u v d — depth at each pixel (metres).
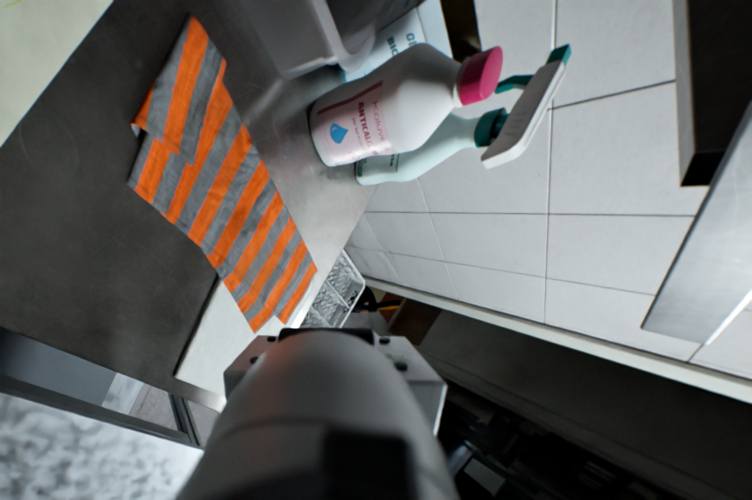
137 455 0.564
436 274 0.917
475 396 1.746
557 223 0.512
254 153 0.407
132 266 0.402
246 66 0.368
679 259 0.160
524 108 0.308
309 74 0.409
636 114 0.337
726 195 0.127
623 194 0.411
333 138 0.413
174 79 0.329
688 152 0.149
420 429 0.055
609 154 0.384
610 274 0.527
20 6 0.263
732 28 0.146
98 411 0.516
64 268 0.364
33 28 0.272
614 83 0.328
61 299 0.377
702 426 1.045
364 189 0.543
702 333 0.187
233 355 0.551
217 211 0.425
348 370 0.062
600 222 0.463
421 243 0.830
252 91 0.383
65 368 0.956
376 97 0.324
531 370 1.467
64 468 0.498
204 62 0.335
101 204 0.355
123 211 0.369
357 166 0.504
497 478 4.978
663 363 0.599
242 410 0.060
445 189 0.611
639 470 1.140
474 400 1.744
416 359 0.120
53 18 0.275
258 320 0.544
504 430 1.921
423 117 0.306
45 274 0.357
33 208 0.326
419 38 0.325
